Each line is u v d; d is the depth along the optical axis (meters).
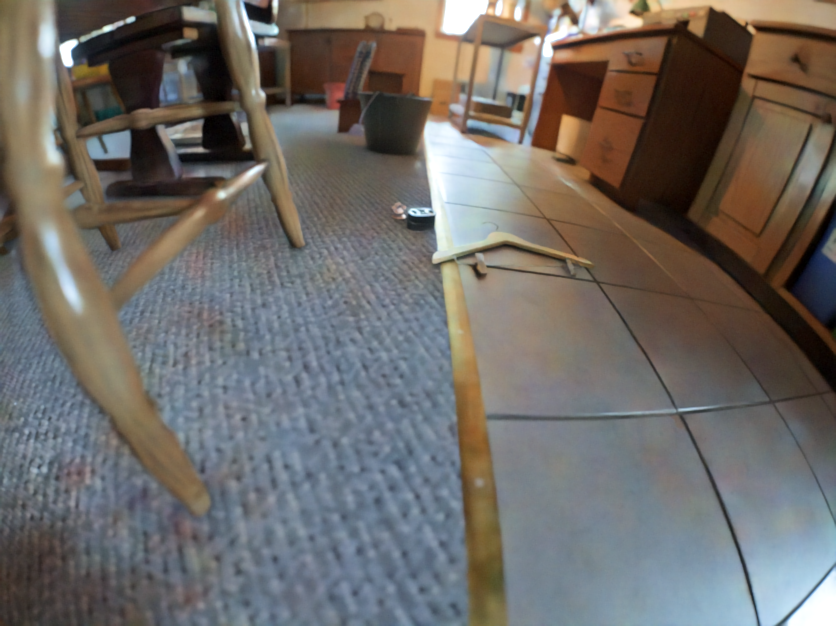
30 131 0.078
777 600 0.103
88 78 0.805
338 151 1.157
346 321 0.402
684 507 0.218
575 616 0.158
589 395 0.336
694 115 0.749
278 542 0.197
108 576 0.138
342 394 0.316
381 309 0.427
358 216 0.659
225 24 0.247
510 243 0.617
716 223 0.720
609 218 0.899
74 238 0.114
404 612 0.167
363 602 0.170
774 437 0.268
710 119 0.740
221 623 0.140
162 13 0.391
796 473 0.214
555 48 1.465
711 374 0.372
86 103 1.043
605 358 0.387
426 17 2.621
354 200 0.733
